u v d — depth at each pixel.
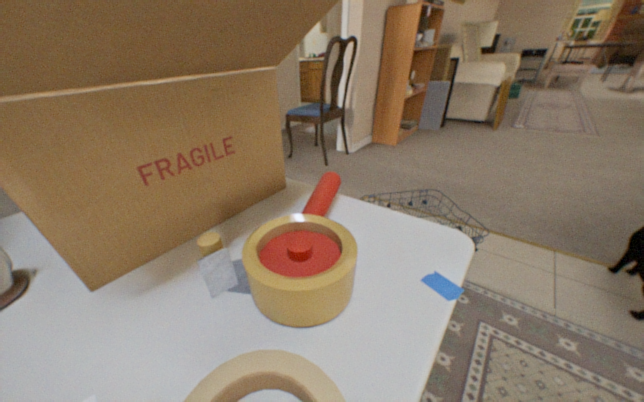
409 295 0.233
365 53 2.231
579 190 1.766
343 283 0.195
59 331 0.223
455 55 3.238
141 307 0.239
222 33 0.209
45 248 0.327
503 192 1.803
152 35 0.176
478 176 2.035
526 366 0.840
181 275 0.272
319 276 0.184
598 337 0.907
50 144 0.196
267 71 0.320
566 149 2.400
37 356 0.204
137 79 0.217
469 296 1.082
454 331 0.956
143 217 0.269
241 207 0.370
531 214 1.562
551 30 5.499
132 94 0.224
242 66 0.282
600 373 0.811
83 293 0.258
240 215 0.367
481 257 1.280
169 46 0.195
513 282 1.138
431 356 0.188
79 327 0.225
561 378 0.805
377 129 2.808
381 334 0.203
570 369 0.825
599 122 3.045
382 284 0.246
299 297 0.185
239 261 0.282
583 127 2.896
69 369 0.194
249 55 0.265
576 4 8.251
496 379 0.814
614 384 0.783
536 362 0.849
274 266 0.218
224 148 0.313
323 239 0.245
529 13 5.578
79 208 0.224
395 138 2.729
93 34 0.153
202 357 0.196
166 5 0.157
